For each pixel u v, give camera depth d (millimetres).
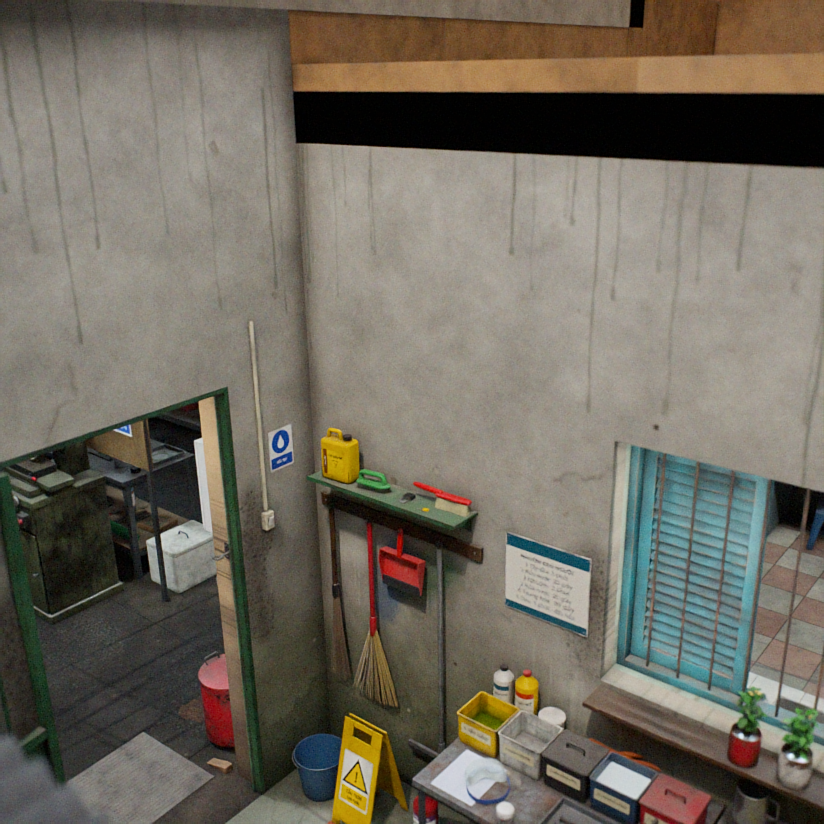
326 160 3710
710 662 3423
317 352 4059
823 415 2768
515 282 3315
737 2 6629
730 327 2870
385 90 3437
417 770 4452
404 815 4342
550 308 3254
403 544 4064
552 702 3779
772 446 2894
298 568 4344
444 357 3618
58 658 5542
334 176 3708
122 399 3382
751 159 2689
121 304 3297
